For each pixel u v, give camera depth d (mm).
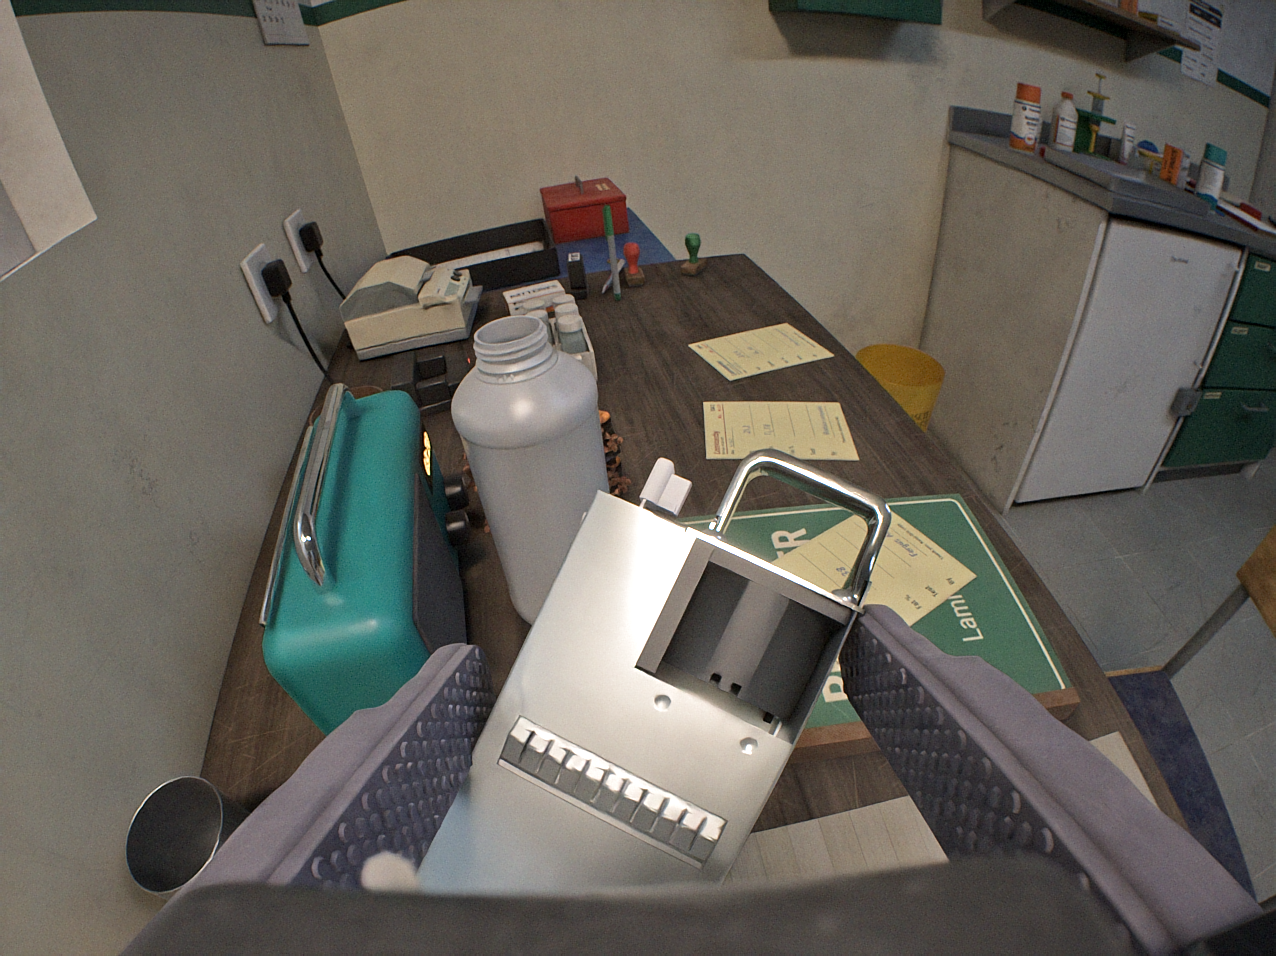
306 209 812
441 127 1103
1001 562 418
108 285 369
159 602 423
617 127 1146
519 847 138
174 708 422
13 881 241
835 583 427
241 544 562
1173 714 600
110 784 337
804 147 1192
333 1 827
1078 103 988
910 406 1432
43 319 301
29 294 285
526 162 1194
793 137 1172
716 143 1186
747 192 1287
